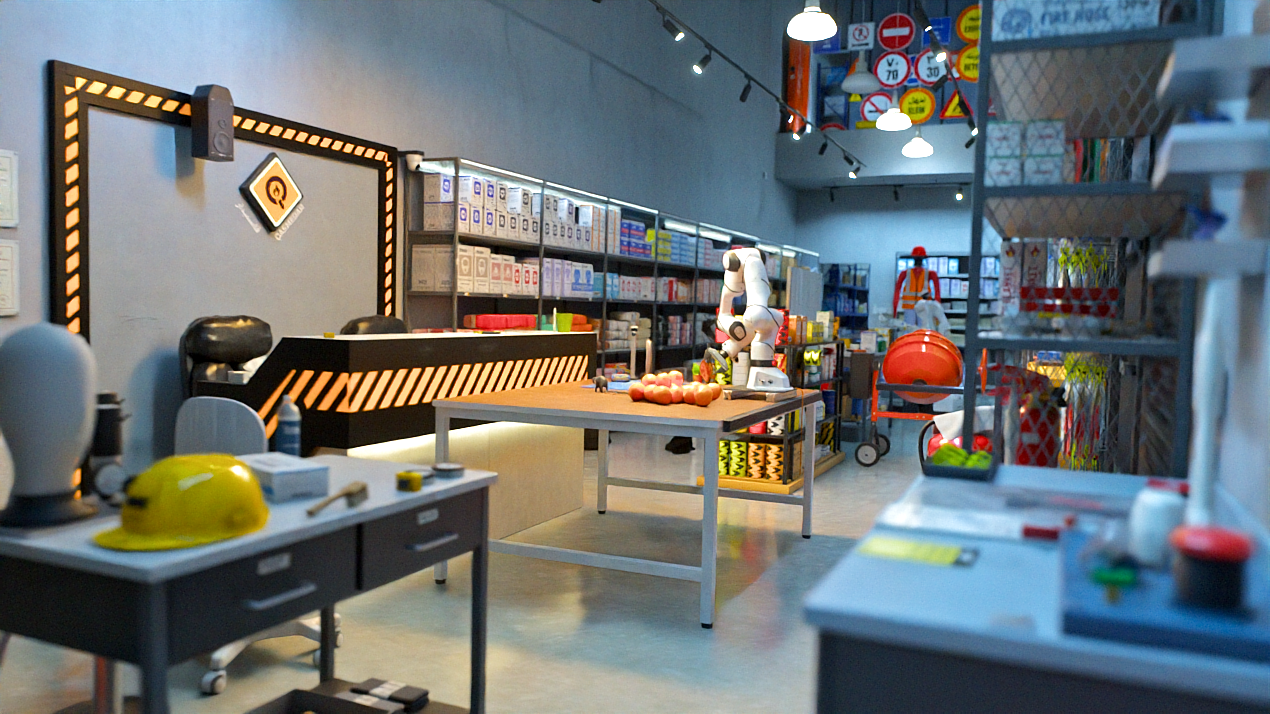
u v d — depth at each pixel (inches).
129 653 60.57
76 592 62.42
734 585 167.04
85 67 179.36
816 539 202.53
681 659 131.06
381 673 123.43
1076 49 81.91
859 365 307.30
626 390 189.72
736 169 537.48
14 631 65.20
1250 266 55.14
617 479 220.15
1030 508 54.13
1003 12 86.91
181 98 198.96
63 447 67.13
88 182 180.97
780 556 187.68
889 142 576.60
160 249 197.47
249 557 66.23
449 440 177.58
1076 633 37.70
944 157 564.02
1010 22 86.71
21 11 169.97
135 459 194.38
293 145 228.19
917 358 295.19
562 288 320.43
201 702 113.20
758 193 577.57
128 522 64.06
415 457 168.39
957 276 605.94
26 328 67.47
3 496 168.60
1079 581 41.85
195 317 206.21
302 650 130.83
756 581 169.87
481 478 91.56
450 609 149.99
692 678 124.40
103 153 184.86
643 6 412.58
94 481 74.18
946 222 621.32
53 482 68.07
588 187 373.27
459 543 89.62
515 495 200.24
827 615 41.21
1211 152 55.70
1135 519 46.05
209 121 196.18
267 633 126.87
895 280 618.05
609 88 386.11
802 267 612.40
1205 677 35.45
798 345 257.90
